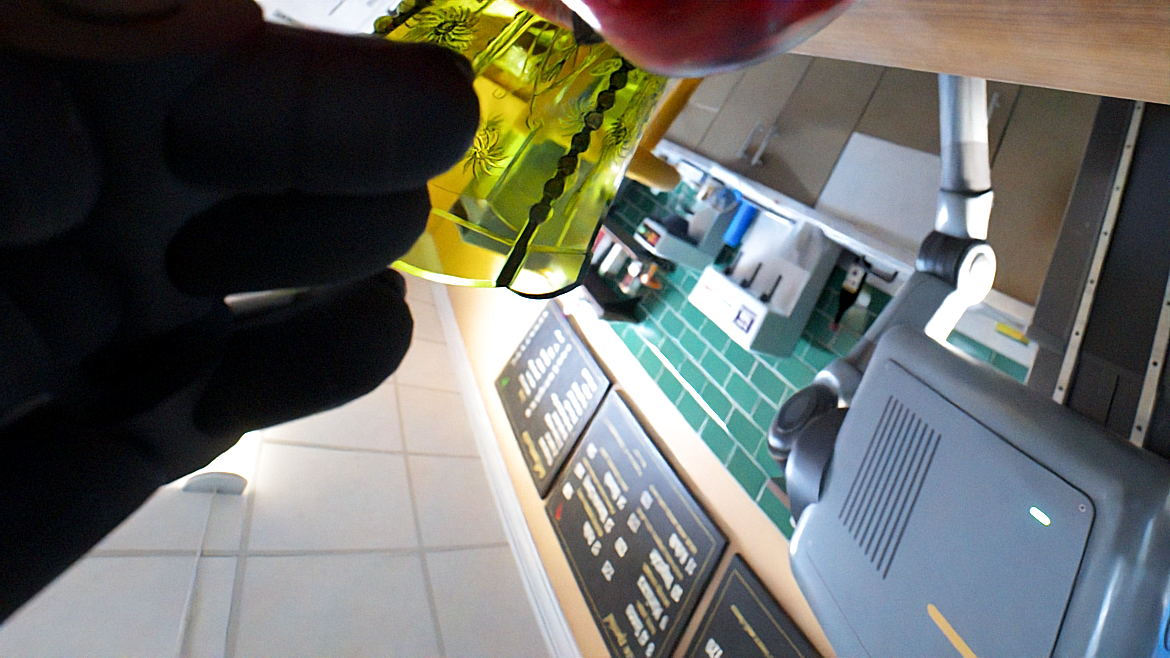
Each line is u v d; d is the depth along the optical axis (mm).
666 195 2914
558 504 1942
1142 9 97
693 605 1455
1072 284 529
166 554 1126
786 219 1835
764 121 1923
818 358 1810
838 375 530
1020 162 1260
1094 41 113
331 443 1857
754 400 1836
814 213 1500
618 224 2994
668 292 2422
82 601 935
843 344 1794
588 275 2666
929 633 269
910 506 330
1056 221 1123
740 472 1690
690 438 1875
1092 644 217
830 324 1730
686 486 1737
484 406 2624
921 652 265
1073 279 532
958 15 131
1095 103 1247
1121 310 472
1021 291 1071
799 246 1531
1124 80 120
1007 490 291
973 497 303
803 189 1600
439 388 2638
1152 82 115
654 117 1740
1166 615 221
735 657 1309
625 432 2000
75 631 887
